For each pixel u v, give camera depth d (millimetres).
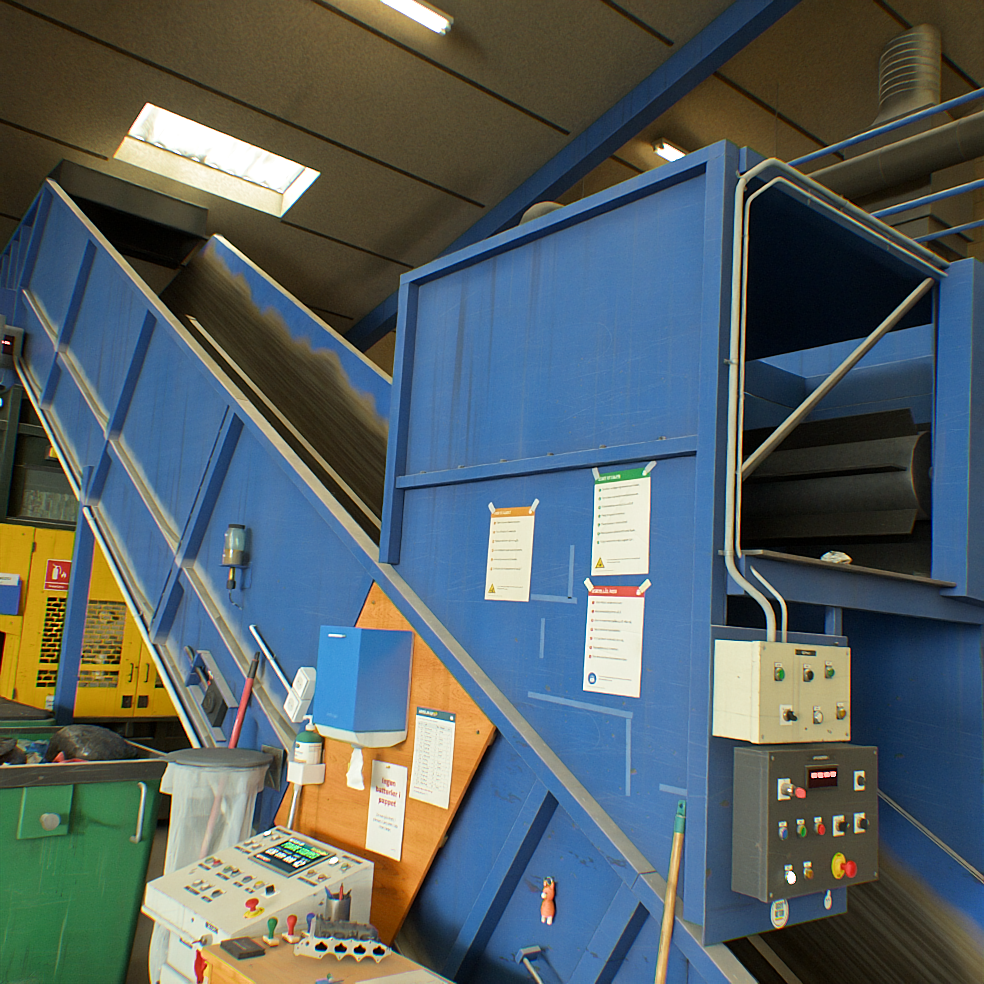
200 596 4773
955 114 9544
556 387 3039
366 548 3674
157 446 5620
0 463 7789
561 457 2917
